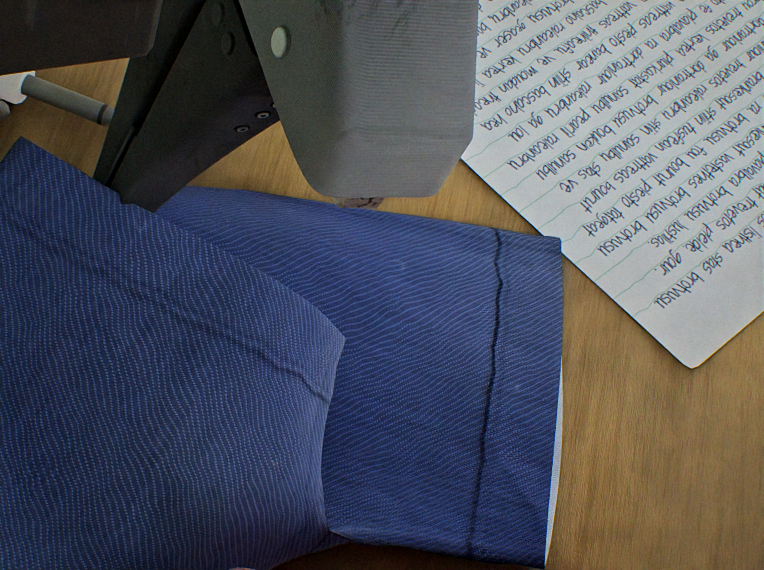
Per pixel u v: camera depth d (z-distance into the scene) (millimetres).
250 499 418
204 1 373
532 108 534
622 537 453
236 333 424
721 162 529
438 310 481
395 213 505
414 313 479
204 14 365
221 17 357
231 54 355
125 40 266
